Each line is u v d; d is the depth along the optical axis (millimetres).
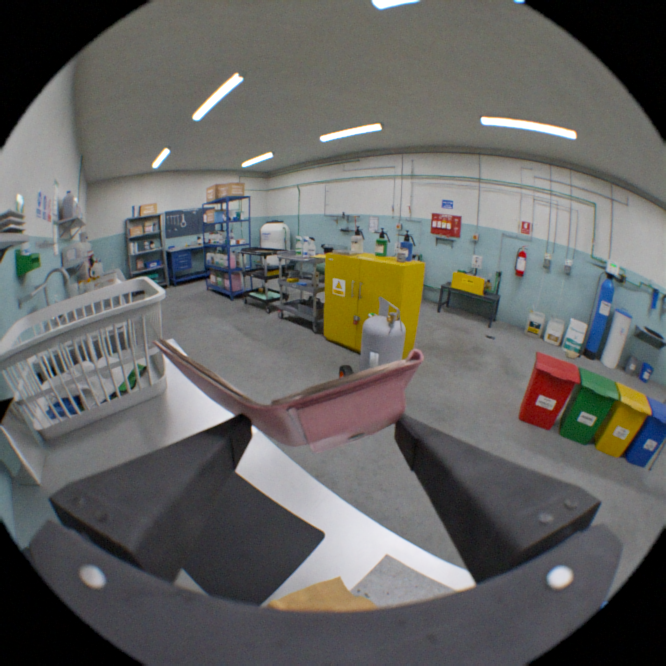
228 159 4836
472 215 3756
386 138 3661
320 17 768
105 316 436
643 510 468
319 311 3216
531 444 1495
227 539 308
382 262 2255
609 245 2220
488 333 3435
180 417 565
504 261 3632
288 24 831
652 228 1422
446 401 2055
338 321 2821
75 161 1590
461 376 2406
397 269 2175
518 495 56
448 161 3664
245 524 341
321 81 1819
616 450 1079
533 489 56
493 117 1961
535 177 2766
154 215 4764
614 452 1095
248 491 405
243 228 6952
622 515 594
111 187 3817
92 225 3804
